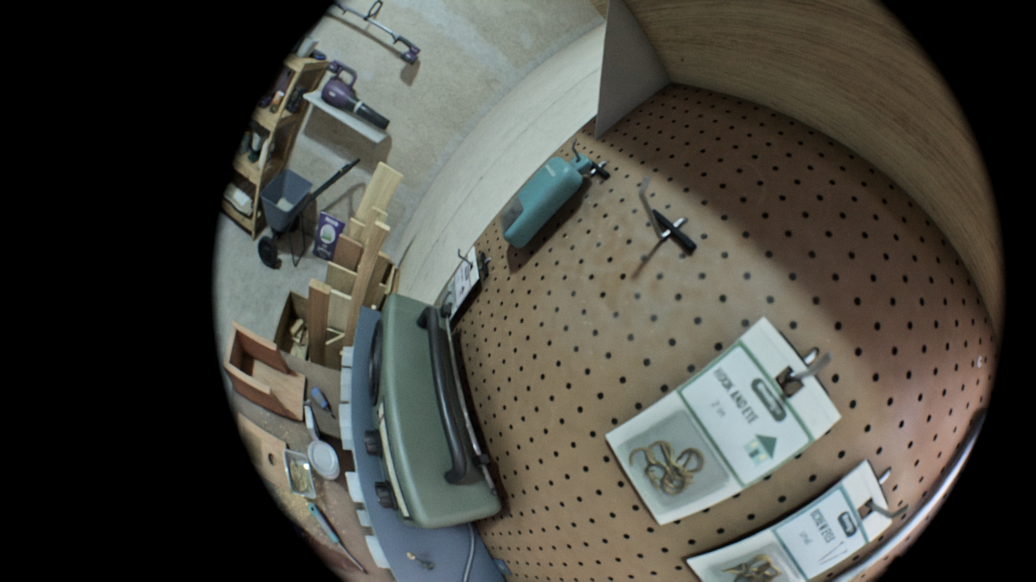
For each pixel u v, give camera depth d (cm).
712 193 20.3
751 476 10.3
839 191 13.6
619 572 11.8
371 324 31.2
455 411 22.3
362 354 26.3
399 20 40.0
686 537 11.4
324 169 77.5
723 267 17.8
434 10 50.5
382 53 52.9
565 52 102.2
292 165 48.6
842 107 10.5
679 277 19.6
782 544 6.6
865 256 11.5
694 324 17.7
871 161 11.5
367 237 73.9
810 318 13.2
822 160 14.9
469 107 124.0
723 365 13.8
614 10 17.9
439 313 30.5
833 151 14.3
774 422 10.9
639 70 26.8
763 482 10.9
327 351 57.3
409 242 116.0
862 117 9.1
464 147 120.5
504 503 20.5
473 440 20.7
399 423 15.5
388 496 12.0
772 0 6.0
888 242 10.2
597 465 17.5
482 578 13.1
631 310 20.9
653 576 10.4
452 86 105.5
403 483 11.6
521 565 15.7
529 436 22.0
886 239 10.4
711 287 17.9
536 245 31.2
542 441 21.0
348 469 23.7
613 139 30.9
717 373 13.9
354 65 43.0
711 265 18.4
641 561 11.7
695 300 18.3
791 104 16.1
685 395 14.5
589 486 17.0
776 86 15.6
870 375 9.2
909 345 7.6
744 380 12.8
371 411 21.9
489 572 14.9
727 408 12.8
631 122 30.4
